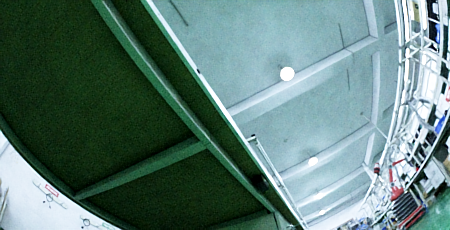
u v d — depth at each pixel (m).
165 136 0.479
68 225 1.540
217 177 0.607
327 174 5.810
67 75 0.337
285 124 4.072
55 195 1.613
